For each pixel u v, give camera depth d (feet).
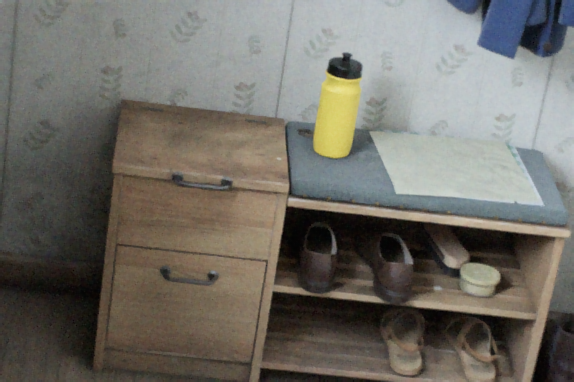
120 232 9.945
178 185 9.825
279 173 9.929
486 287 10.401
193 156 9.972
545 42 10.099
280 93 10.713
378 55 10.625
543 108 10.832
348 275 10.434
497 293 10.508
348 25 10.529
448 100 10.781
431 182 10.068
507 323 11.087
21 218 11.029
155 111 10.523
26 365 10.302
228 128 10.445
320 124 10.143
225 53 10.578
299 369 10.440
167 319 10.218
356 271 10.500
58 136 10.782
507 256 11.036
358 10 10.488
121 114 10.398
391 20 10.526
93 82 10.629
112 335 10.252
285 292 10.196
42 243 11.116
